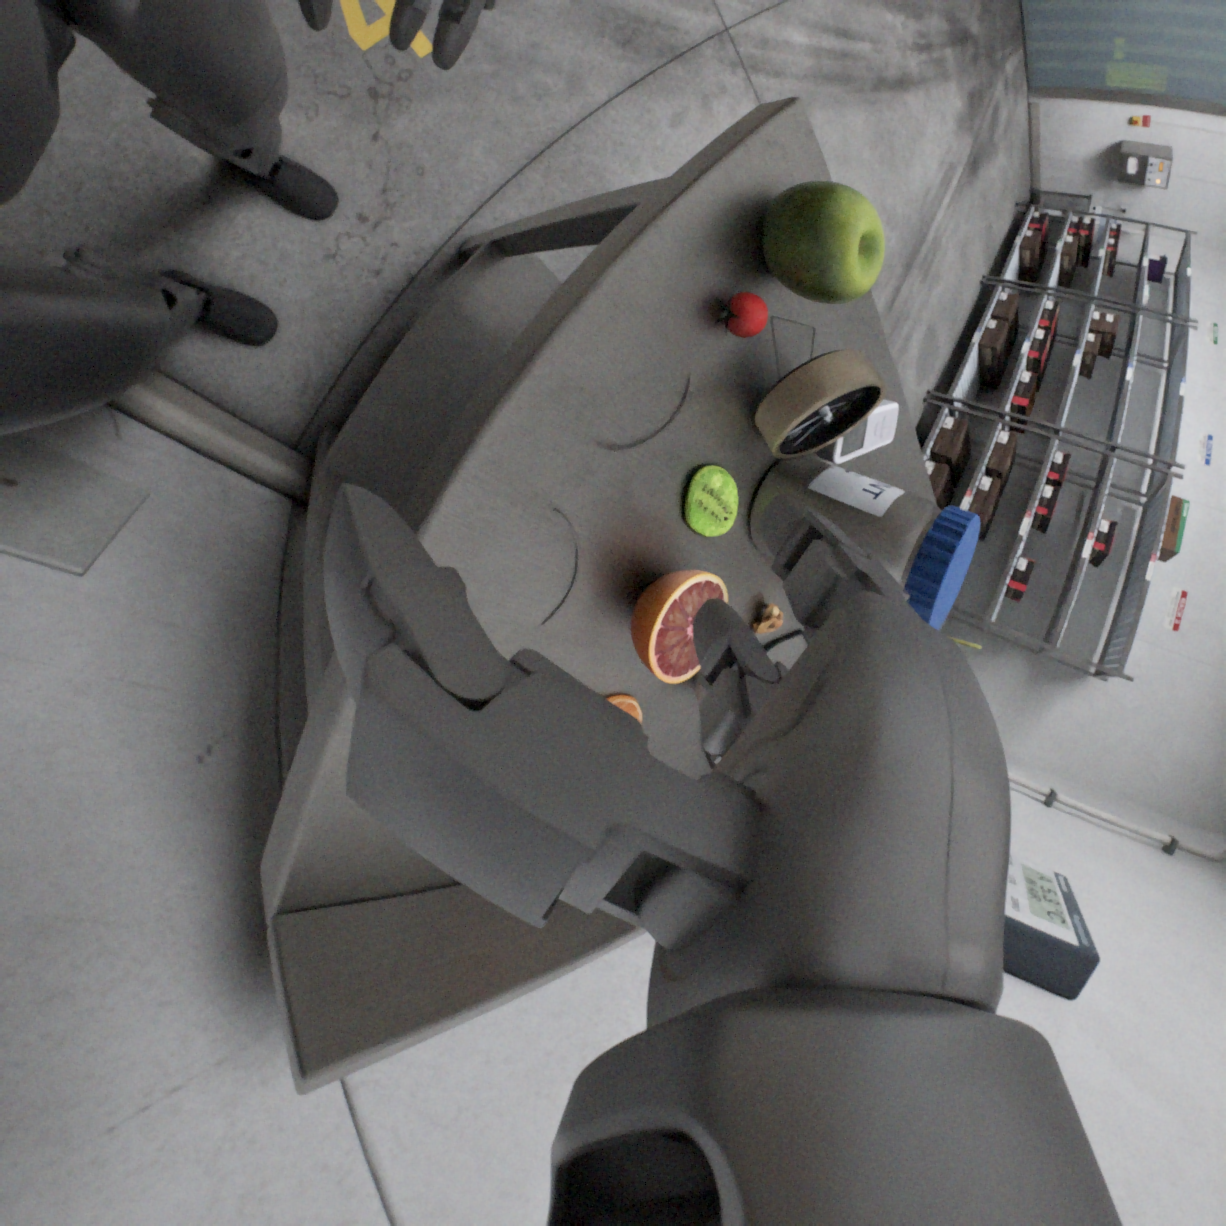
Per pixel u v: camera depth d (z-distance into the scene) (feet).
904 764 0.167
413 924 0.355
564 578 0.652
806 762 0.177
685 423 0.803
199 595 0.584
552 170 2.421
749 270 0.816
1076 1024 0.838
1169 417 9.090
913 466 2.017
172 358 0.852
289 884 0.234
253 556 0.899
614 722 0.174
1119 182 12.246
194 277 0.859
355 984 0.210
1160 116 9.546
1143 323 11.581
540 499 0.583
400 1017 0.213
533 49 1.906
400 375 1.516
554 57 2.044
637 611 0.728
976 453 11.397
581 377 0.592
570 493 0.628
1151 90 9.310
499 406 0.496
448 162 1.827
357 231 1.534
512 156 2.148
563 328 0.543
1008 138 10.564
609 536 0.717
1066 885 1.706
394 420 1.539
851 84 4.657
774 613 1.206
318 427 1.631
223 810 0.306
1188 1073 0.560
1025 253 12.009
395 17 0.447
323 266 1.434
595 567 0.705
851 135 5.039
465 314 1.715
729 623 0.542
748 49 3.284
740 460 0.975
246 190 0.951
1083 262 12.329
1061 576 9.218
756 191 0.756
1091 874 2.446
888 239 6.686
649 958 0.729
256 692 0.570
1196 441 9.459
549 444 0.575
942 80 6.506
